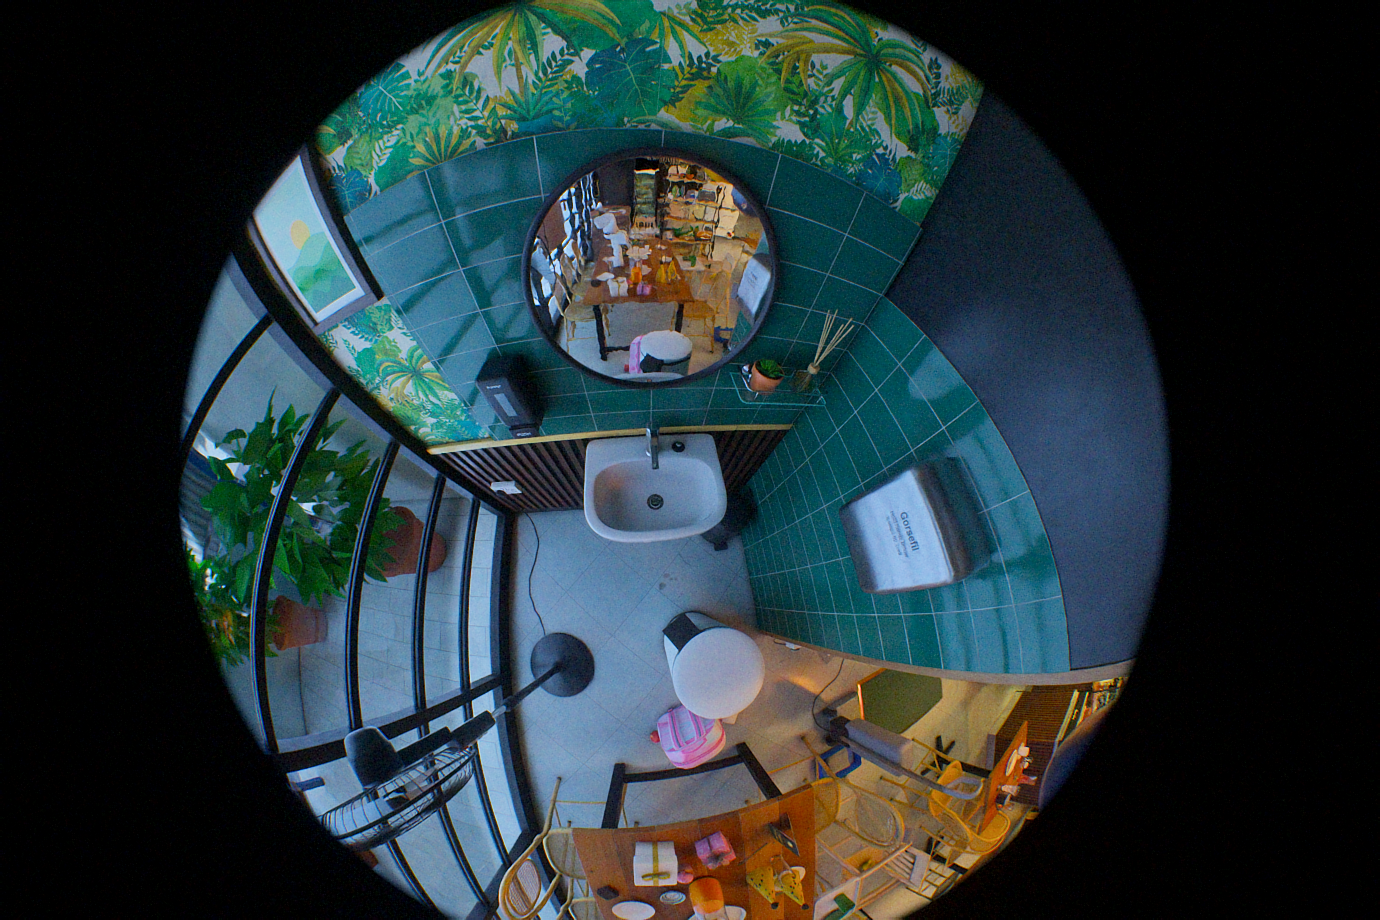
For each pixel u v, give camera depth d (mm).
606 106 142
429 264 262
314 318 191
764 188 266
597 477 834
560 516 1589
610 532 743
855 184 239
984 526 281
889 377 494
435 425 679
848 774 844
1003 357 214
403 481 1196
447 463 898
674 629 792
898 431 493
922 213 245
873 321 500
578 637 1256
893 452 515
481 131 118
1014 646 167
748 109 153
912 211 250
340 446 732
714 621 983
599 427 840
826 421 770
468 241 261
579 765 869
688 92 132
